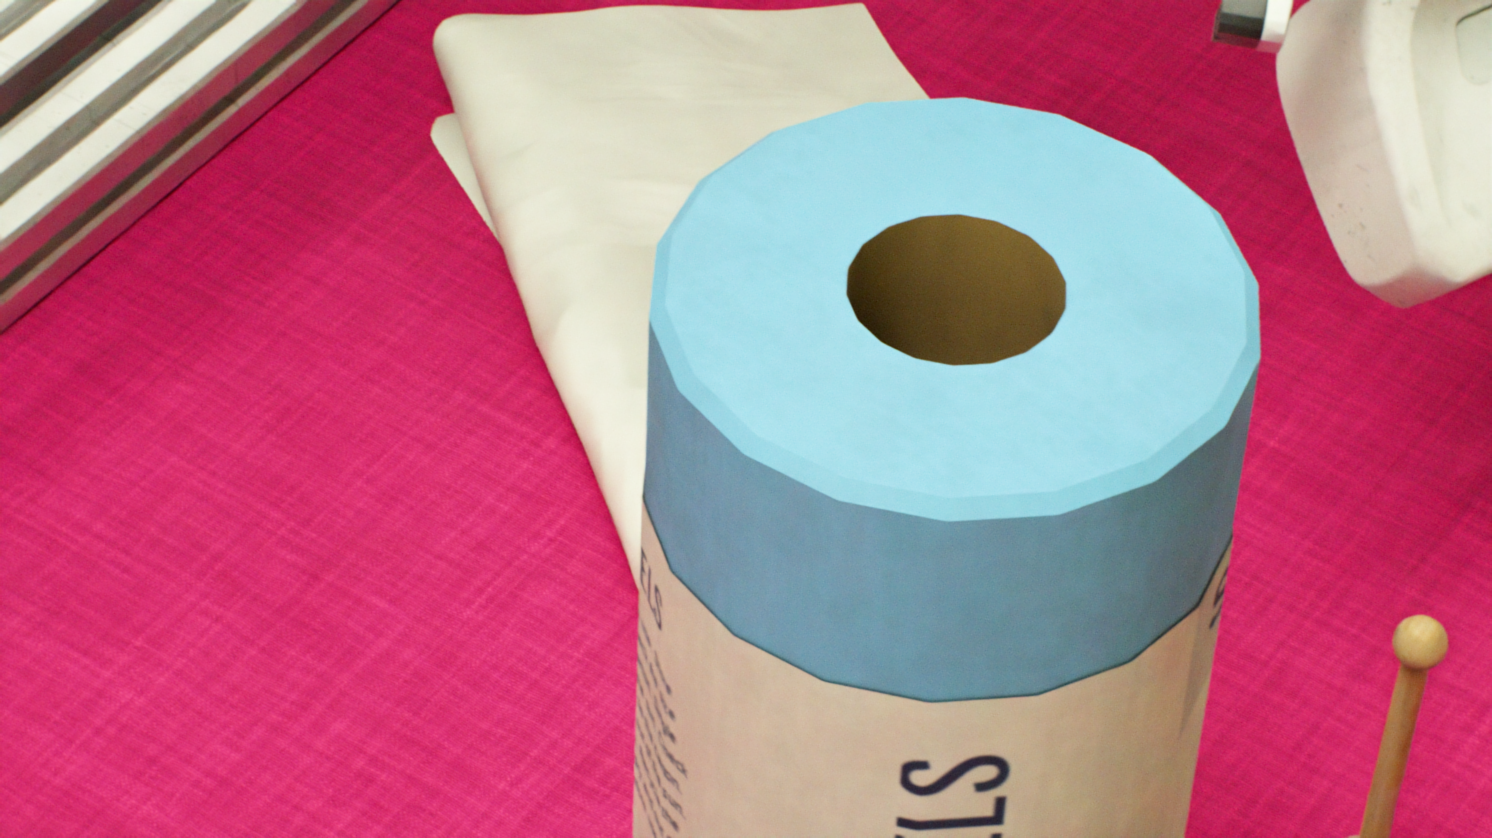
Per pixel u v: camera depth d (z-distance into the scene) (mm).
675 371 809
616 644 1123
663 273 825
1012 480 789
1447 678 1126
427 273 1217
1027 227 836
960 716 823
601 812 1084
